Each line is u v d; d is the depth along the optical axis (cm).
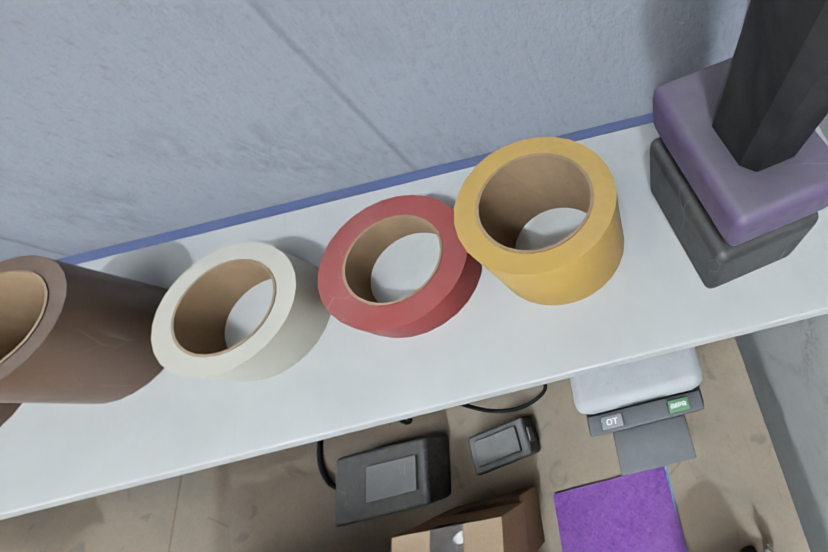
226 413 20.5
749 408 52.7
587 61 24.7
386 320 19.5
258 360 19.2
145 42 18.3
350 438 55.7
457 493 52.0
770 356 64.1
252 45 19.4
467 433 54.6
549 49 23.3
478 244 17.1
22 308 20.2
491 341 20.7
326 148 26.2
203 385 21.1
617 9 22.0
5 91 18.8
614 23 22.8
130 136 22.3
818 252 20.9
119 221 27.9
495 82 24.6
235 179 26.9
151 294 21.7
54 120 20.6
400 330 19.8
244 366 19.0
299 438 19.7
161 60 19.1
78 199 25.4
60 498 19.6
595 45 23.8
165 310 20.1
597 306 20.9
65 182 24.1
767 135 12.0
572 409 54.6
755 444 51.1
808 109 10.8
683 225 19.1
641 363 39.2
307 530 51.9
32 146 21.5
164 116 21.7
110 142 22.4
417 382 20.2
